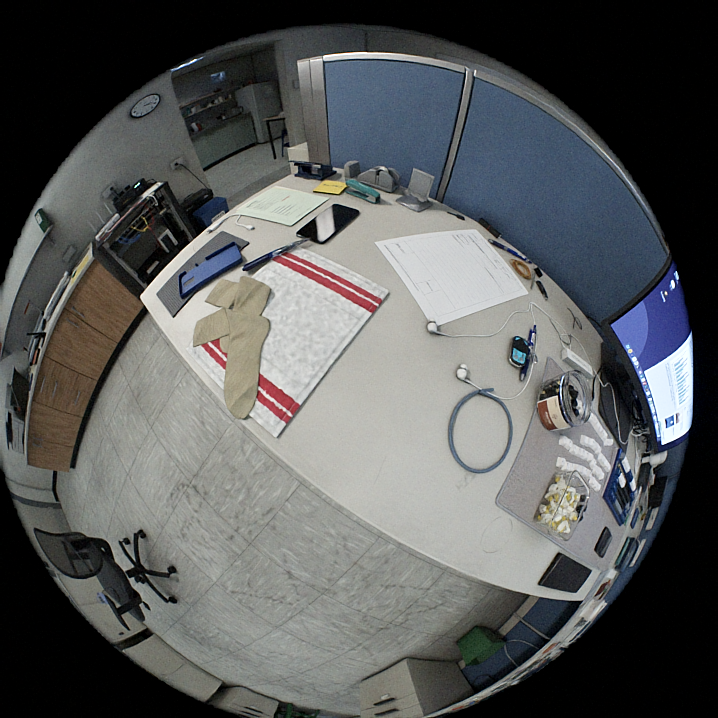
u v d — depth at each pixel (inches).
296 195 18.00
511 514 9.43
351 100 10.54
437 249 15.21
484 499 10.03
